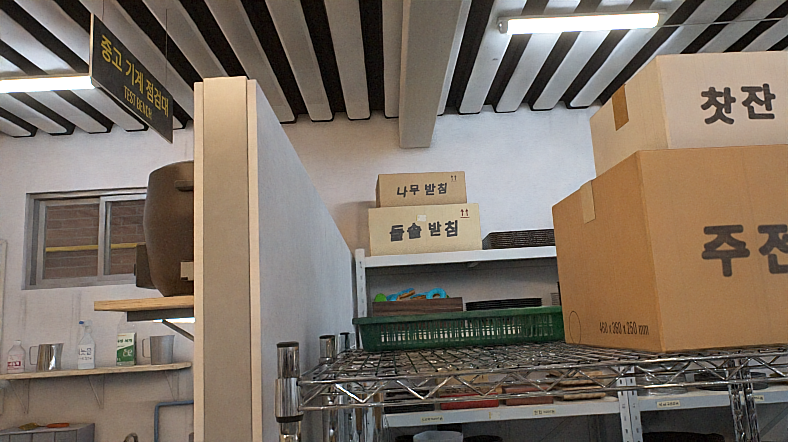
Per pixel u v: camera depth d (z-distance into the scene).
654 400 2.509
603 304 0.879
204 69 2.456
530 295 3.023
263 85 2.650
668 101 0.817
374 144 3.148
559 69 2.673
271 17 2.177
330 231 1.707
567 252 1.025
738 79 0.828
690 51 2.638
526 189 3.118
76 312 2.973
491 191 3.114
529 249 2.612
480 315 1.182
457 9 1.774
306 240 1.180
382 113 3.178
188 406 2.903
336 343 1.643
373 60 2.580
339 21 2.136
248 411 0.702
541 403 2.549
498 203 3.103
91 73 1.434
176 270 1.387
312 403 1.137
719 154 0.754
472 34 2.399
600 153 1.038
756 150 0.758
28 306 2.974
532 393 0.666
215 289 0.726
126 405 2.899
